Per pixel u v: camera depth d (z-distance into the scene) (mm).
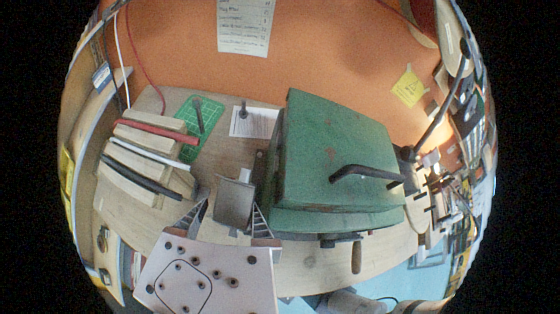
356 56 339
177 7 229
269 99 534
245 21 299
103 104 222
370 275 295
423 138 162
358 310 177
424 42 178
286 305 729
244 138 436
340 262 313
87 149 233
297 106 183
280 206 154
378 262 320
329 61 375
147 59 352
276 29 317
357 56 338
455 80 74
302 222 166
